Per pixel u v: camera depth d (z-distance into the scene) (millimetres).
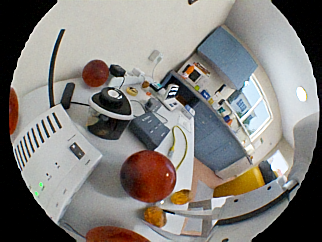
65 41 66
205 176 1310
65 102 109
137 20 200
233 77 1062
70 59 126
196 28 554
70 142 71
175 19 312
